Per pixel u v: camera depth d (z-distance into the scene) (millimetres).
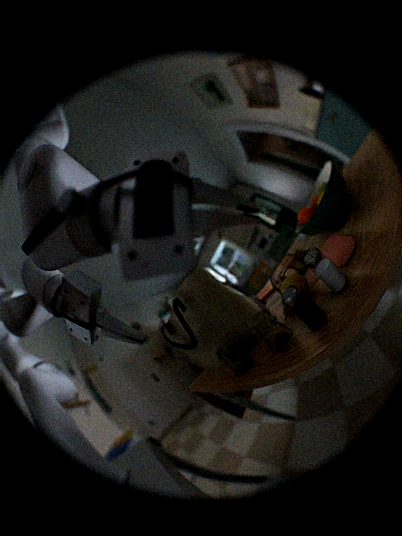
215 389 183
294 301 107
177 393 1106
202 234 92
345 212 68
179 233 75
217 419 419
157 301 2886
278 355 128
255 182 1901
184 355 1763
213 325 294
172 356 1772
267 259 2087
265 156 1275
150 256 71
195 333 351
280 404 241
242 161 1269
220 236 2931
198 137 822
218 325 286
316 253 90
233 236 2674
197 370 1688
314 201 156
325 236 161
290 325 162
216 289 310
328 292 98
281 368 95
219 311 282
